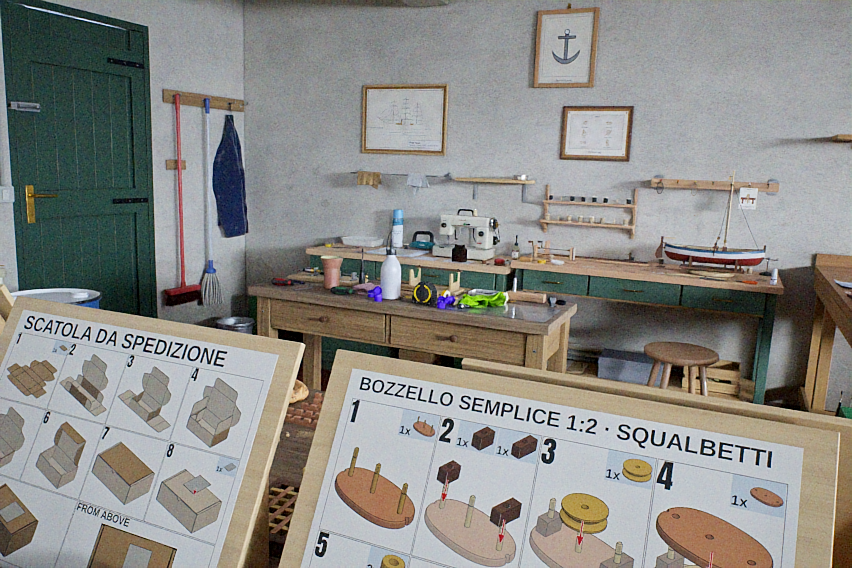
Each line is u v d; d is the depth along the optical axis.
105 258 3.916
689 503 0.572
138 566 0.737
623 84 3.761
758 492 0.557
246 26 4.721
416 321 2.452
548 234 4.053
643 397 0.650
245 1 4.696
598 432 0.617
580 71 3.828
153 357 0.827
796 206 3.499
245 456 0.736
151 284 4.221
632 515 0.584
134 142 3.992
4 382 0.901
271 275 4.933
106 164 3.856
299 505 0.696
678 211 3.737
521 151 4.049
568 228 3.999
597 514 0.594
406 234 4.439
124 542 0.753
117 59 3.822
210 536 0.719
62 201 3.606
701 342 3.783
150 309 4.236
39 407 0.864
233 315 4.954
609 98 3.802
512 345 2.314
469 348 2.381
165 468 0.767
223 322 4.559
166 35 4.122
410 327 2.466
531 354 2.285
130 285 4.100
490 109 4.091
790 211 3.514
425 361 4.195
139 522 0.755
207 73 4.466
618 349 3.978
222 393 0.774
